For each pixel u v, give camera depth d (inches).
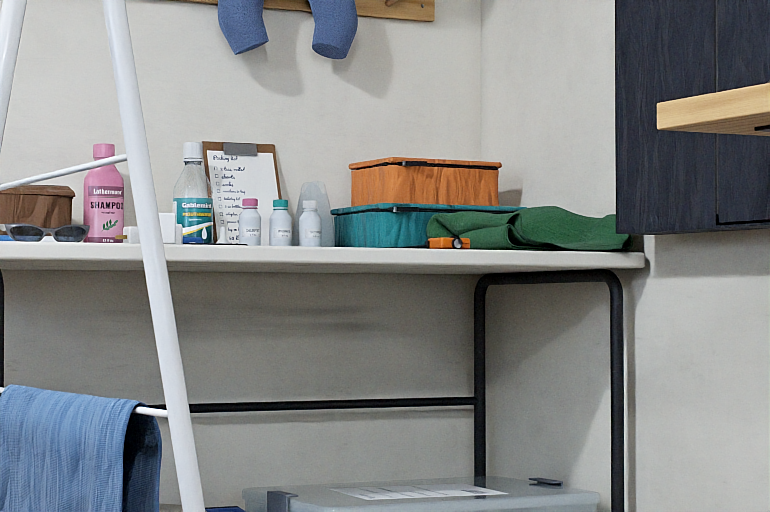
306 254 114.77
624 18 122.49
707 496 121.08
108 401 59.44
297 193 141.35
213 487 137.41
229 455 138.09
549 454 138.96
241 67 139.48
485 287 144.64
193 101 137.58
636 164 121.03
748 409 117.31
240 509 129.21
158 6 136.50
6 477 69.17
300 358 141.06
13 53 52.52
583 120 135.32
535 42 141.64
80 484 61.02
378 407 140.89
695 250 122.65
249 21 134.90
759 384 116.34
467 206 136.50
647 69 120.01
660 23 118.75
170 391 53.56
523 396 142.53
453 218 130.11
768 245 115.72
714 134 113.40
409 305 145.62
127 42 53.21
